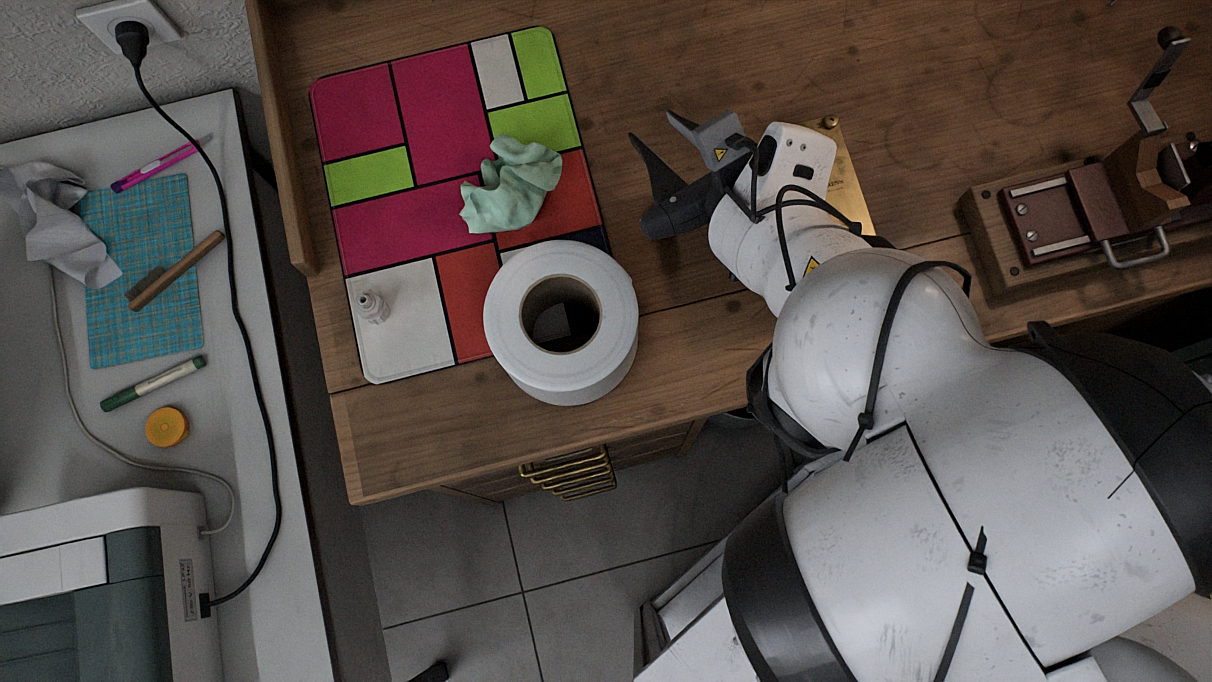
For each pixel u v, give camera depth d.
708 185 0.786
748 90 1.055
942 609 0.332
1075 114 1.042
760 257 0.695
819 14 1.076
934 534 0.336
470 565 1.812
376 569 1.813
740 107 1.050
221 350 1.159
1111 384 0.334
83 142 1.228
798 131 0.706
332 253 1.018
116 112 1.247
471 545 1.821
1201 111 1.040
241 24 1.137
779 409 0.574
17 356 1.161
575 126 1.046
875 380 0.394
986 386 0.369
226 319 1.168
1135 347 0.348
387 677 1.404
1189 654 0.543
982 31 1.068
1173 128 1.036
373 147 1.044
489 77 1.062
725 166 0.728
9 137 1.239
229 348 1.159
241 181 1.211
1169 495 0.312
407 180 1.034
